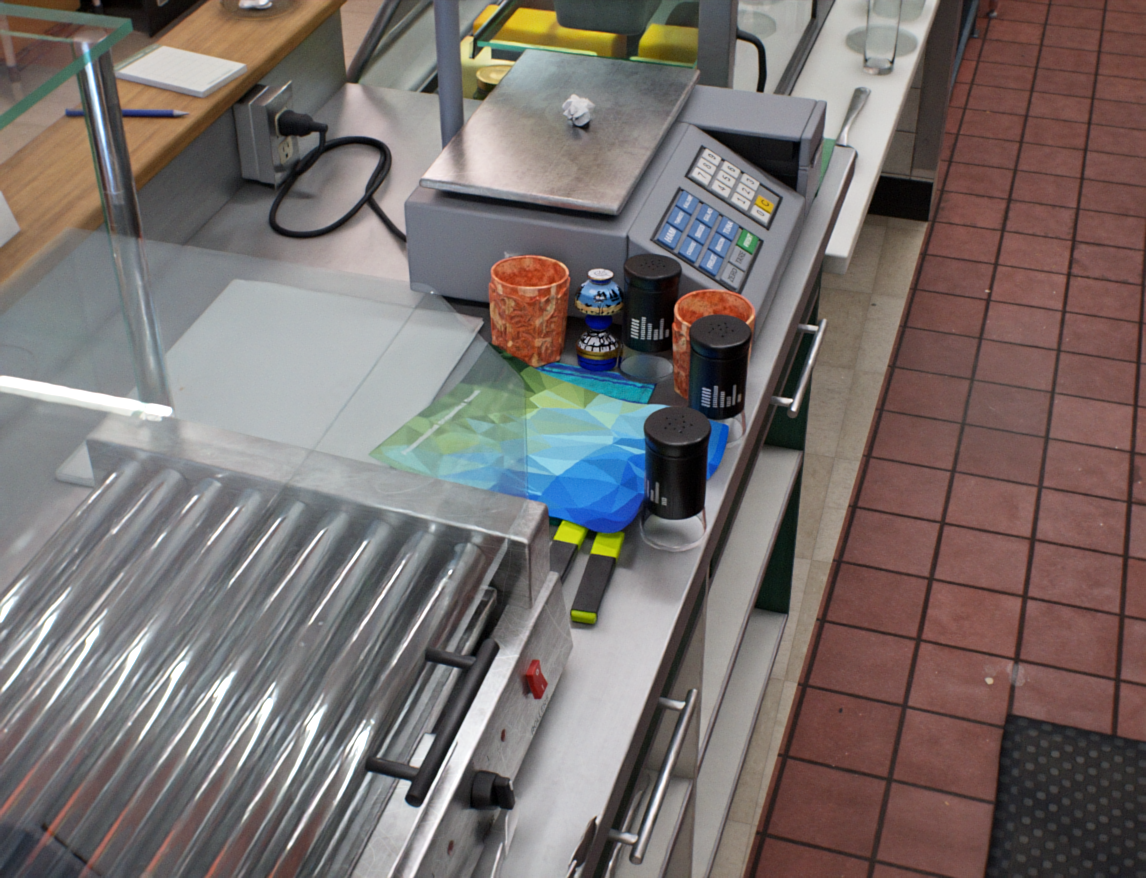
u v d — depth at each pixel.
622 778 1.300
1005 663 2.681
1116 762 2.498
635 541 1.510
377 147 2.150
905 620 2.766
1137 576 2.850
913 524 2.968
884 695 2.626
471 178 1.765
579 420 1.654
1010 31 4.757
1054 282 3.637
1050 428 3.199
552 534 1.519
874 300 3.583
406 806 1.115
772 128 1.911
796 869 2.351
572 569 1.480
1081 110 4.333
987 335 3.467
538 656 1.295
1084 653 2.698
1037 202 3.932
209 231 1.982
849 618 2.771
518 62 2.007
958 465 3.107
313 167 2.114
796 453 2.412
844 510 3.002
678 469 1.446
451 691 1.218
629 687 1.360
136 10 4.942
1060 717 2.584
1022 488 3.049
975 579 2.847
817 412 3.249
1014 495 3.033
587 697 1.351
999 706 2.604
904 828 2.409
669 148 1.873
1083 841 2.377
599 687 1.361
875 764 2.509
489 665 1.082
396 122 2.217
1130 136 4.209
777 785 2.477
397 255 1.932
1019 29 4.768
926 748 2.534
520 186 1.749
